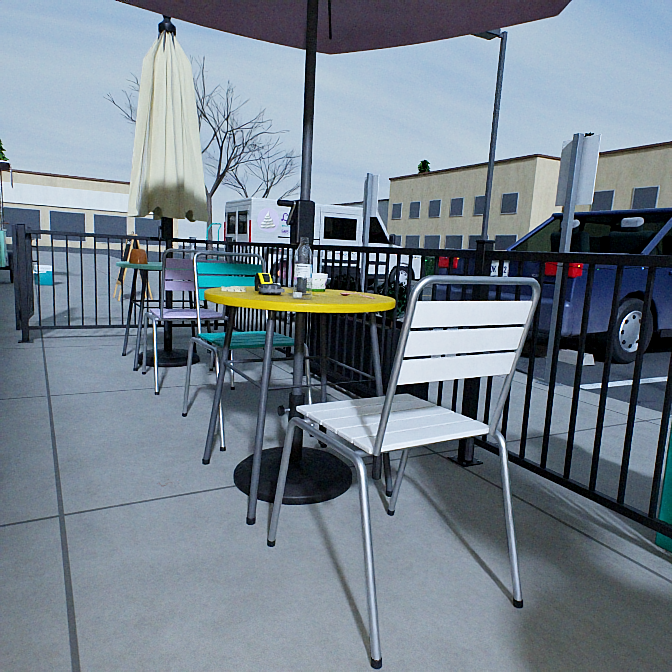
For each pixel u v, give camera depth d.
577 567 1.651
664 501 1.781
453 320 1.201
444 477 2.250
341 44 2.964
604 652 1.305
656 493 1.694
